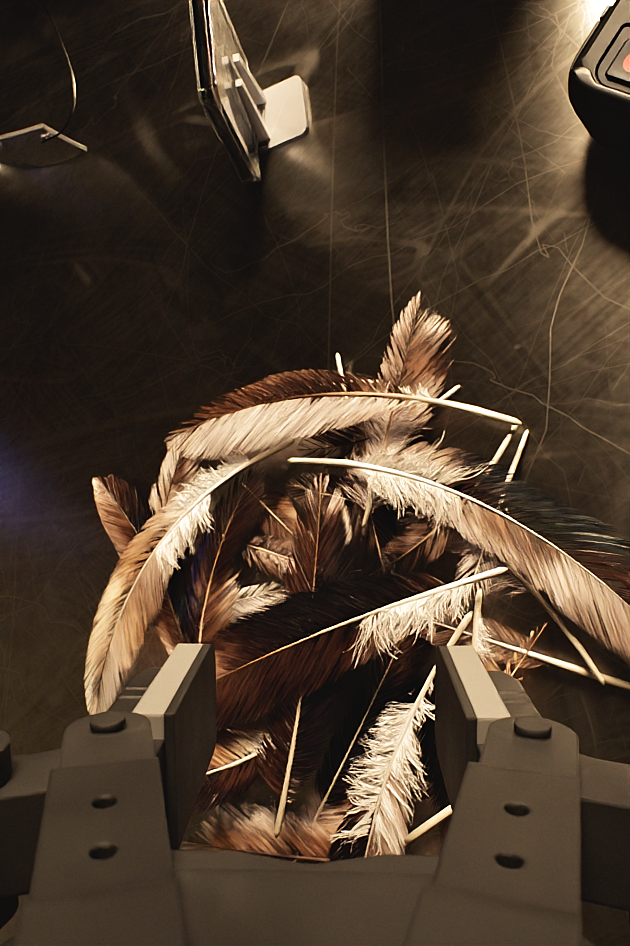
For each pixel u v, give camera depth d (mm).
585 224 229
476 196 246
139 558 275
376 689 239
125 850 71
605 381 221
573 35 237
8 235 347
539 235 235
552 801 78
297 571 242
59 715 301
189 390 290
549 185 235
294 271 274
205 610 264
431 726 224
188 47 310
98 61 334
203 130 302
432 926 56
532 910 58
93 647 282
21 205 346
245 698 240
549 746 102
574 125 234
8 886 101
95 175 326
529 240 236
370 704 239
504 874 66
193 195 300
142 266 308
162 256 304
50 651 307
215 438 262
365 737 242
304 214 275
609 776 104
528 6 245
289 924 69
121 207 317
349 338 261
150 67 319
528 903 63
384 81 266
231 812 257
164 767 116
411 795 233
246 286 283
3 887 101
